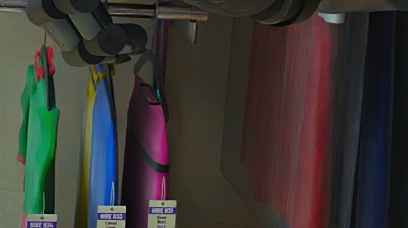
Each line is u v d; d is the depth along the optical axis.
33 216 1.657
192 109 2.359
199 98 2.356
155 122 1.825
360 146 1.873
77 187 2.213
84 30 0.531
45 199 1.667
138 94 2.019
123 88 2.321
